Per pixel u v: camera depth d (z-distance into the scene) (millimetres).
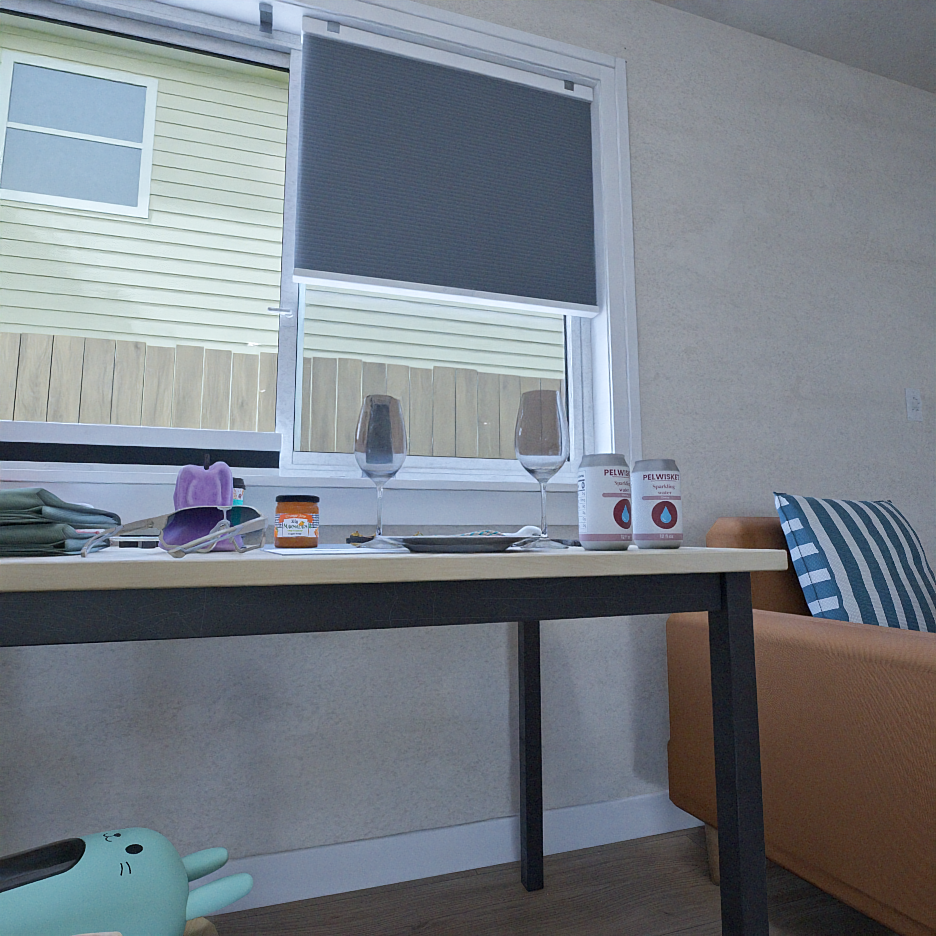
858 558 1257
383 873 1282
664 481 784
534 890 1259
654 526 780
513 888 1268
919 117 2165
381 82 1542
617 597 684
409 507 1391
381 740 1326
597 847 1434
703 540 1652
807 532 1285
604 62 1721
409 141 1549
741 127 1880
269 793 1244
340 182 1477
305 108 1471
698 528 1652
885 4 1832
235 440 1313
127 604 532
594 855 1398
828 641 1005
